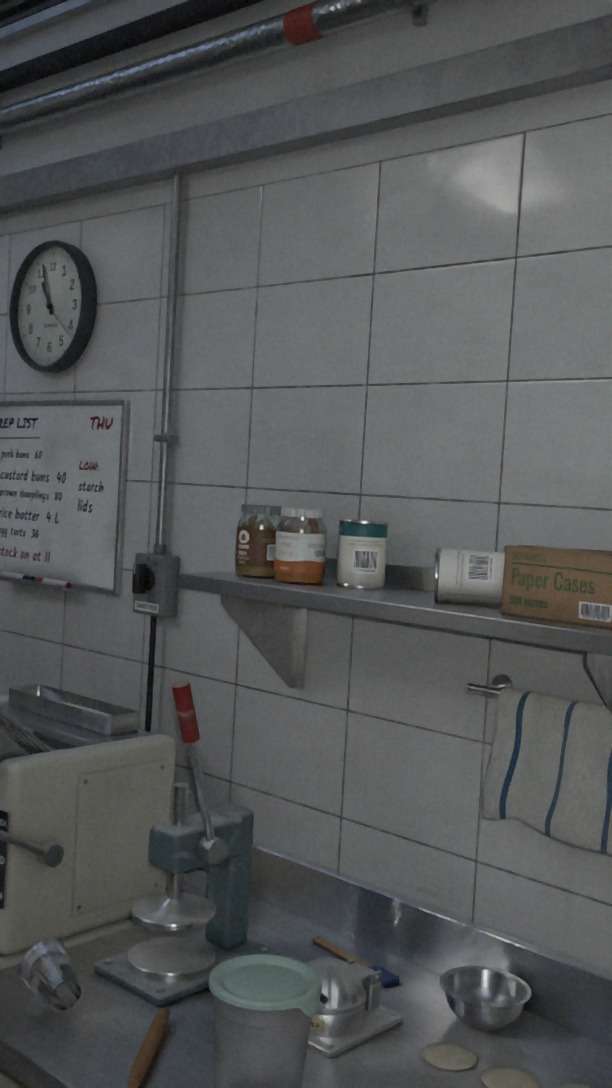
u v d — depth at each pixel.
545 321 1.788
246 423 2.251
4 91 2.787
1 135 2.846
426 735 1.946
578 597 1.536
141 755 2.146
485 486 1.864
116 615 2.535
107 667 2.557
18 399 2.803
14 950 1.972
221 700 2.299
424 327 1.950
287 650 2.122
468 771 1.886
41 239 2.734
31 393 2.764
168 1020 1.684
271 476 2.203
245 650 2.251
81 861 2.060
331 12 2.006
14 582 2.711
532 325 1.804
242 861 1.907
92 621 2.595
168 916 1.795
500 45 1.789
